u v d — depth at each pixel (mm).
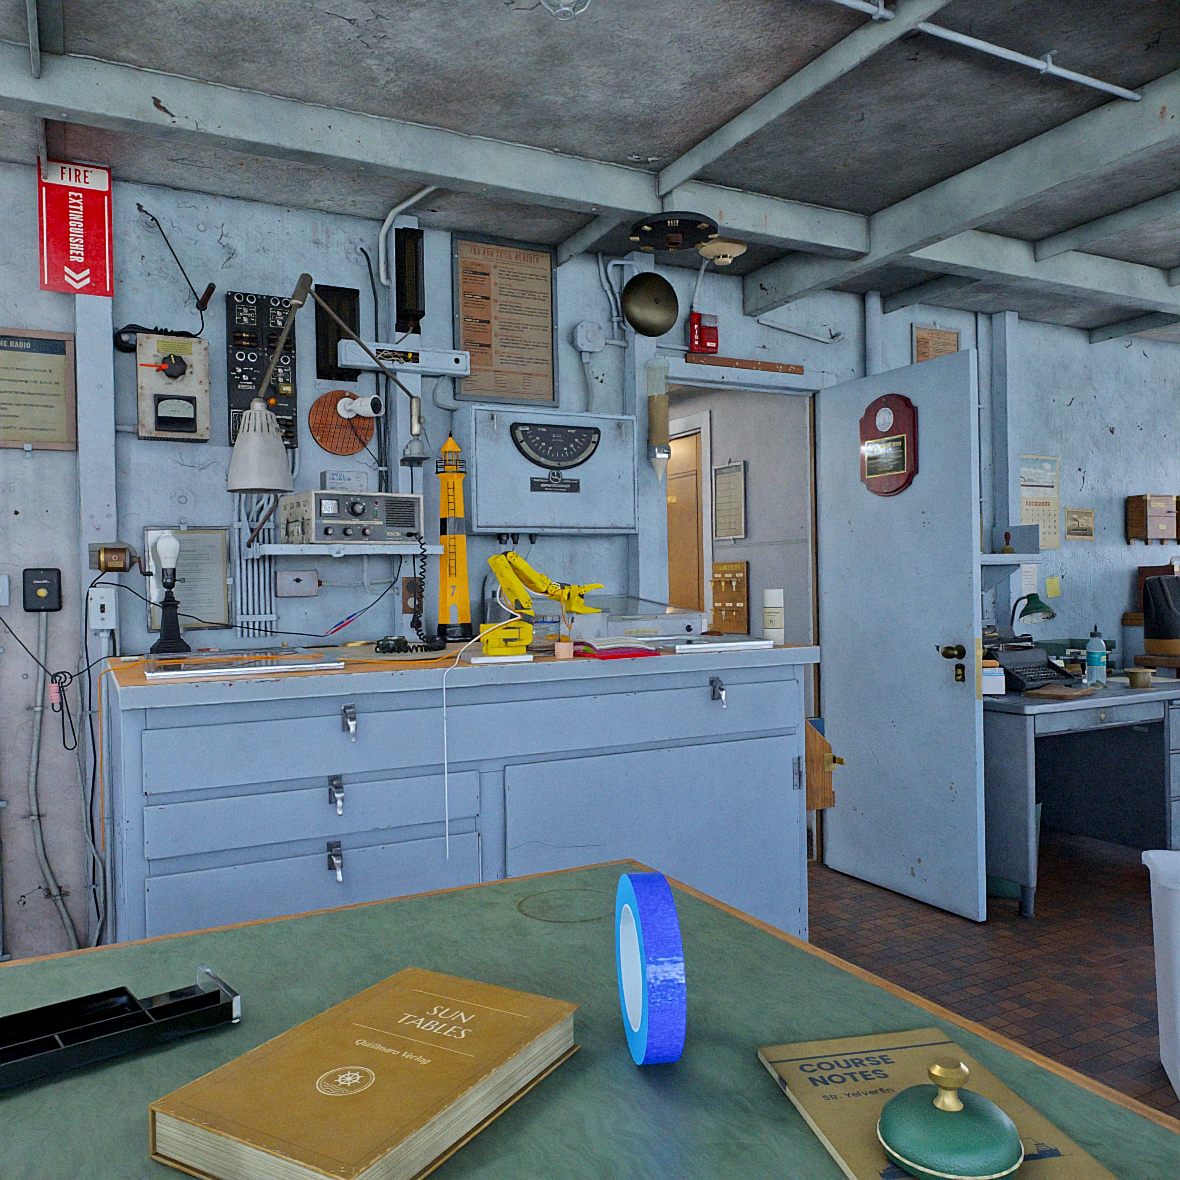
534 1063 629
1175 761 3724
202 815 1954
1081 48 2233
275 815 2018
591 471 3343
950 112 2529
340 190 2951
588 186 2766
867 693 3779
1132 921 3333
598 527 3349
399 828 2147
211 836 1961
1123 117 2451
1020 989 2802
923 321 4299
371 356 2948
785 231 3085
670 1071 638
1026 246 3503
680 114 2512
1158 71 2342
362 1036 630
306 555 3083
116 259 2839
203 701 1927
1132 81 2387
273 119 2374
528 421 3236
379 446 3177
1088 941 3159
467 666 2181
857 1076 615
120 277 2844
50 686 2654
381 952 856
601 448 3361
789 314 3961
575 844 2327
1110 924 3309
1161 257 3722
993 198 2800
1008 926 3308
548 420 3270
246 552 2919
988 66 2304
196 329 2938
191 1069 653
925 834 3533
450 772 2200
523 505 3227
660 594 3585
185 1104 551
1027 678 3771
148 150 2660
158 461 2889
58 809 2768
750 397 4562
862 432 3750
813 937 3240
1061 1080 617
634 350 3542
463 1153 550
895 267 3782
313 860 2053
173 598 2764
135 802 1907
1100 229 3297
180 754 1936
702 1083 622
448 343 3300
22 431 2725
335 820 2074
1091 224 3325
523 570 2324
